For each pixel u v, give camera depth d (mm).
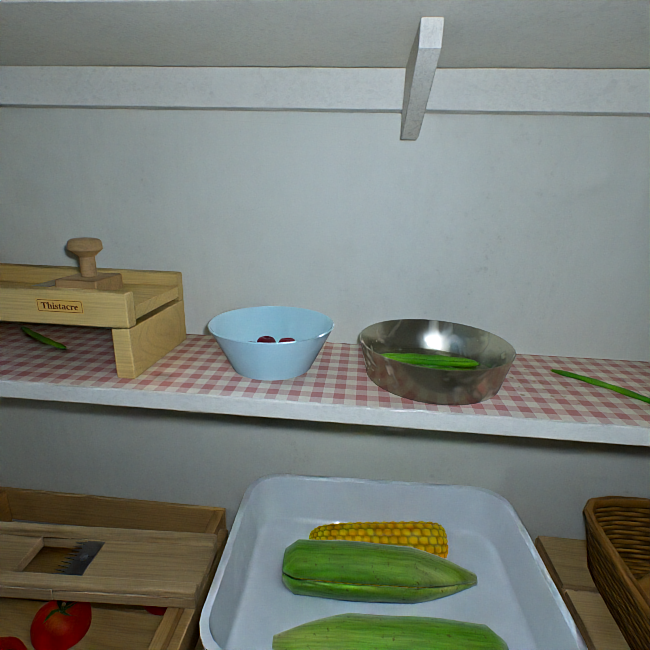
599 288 499
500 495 597
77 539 561
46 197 532
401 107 443
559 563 556
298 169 493
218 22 335
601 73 417
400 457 594
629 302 501
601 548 493
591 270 494
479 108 437
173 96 462
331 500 604
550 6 290
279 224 514
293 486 604
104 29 357
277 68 444
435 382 376
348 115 470
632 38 341
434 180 482
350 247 514
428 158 476
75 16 332
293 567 477
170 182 511
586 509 533
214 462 628
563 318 514
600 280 497
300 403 385
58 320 410
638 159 456
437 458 589
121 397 402
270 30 348
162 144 499
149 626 587
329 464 609
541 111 432
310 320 504
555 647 415
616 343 517
